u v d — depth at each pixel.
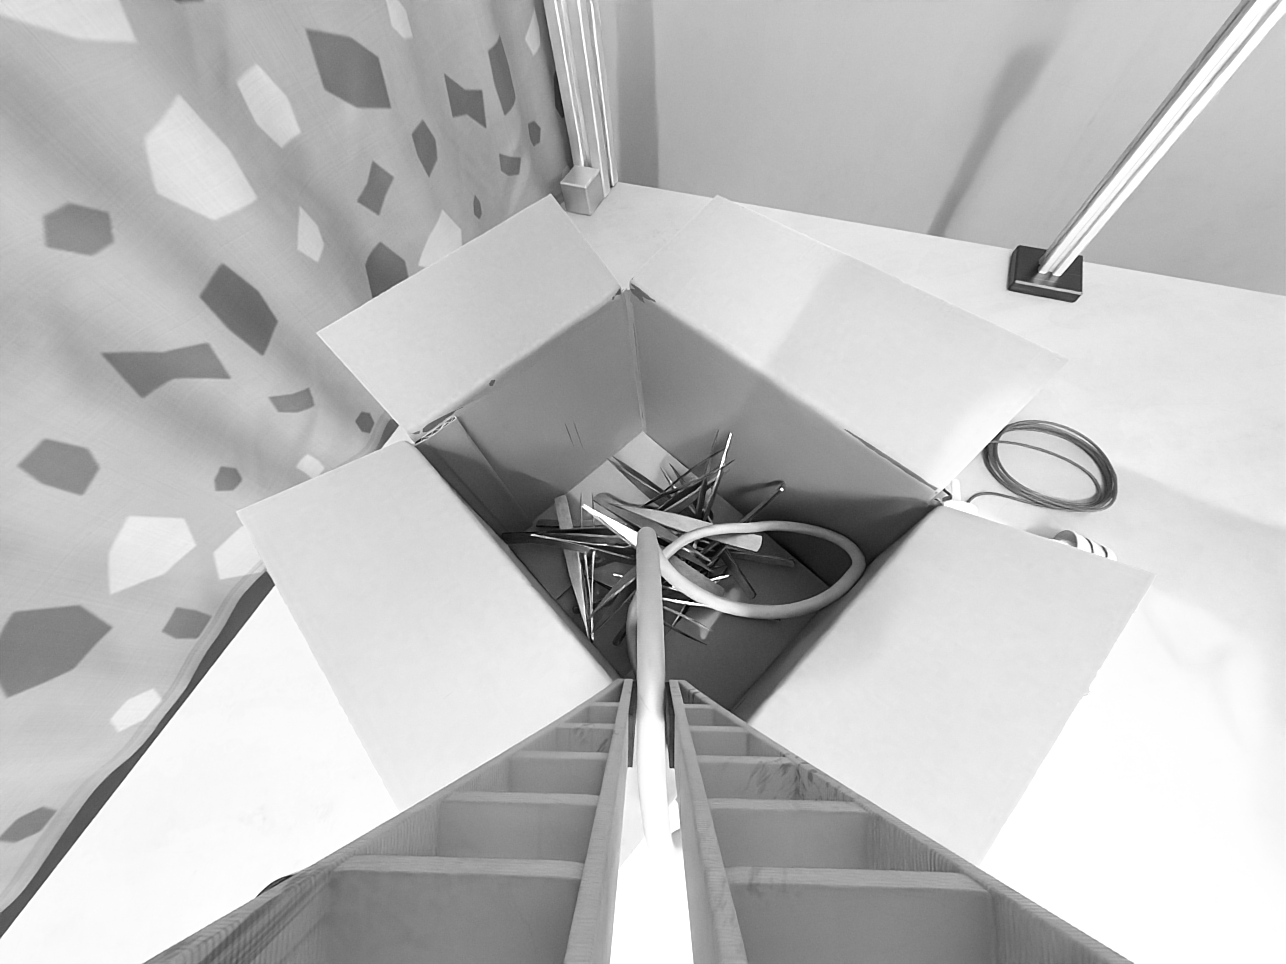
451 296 0.247
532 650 0.172
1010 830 0.270
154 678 0.323
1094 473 0.369
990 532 0.178
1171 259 0.661
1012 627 0.154
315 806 0.302
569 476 0.374
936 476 0.196
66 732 0.284
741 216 0.265
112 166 0.233
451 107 0.399
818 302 0.233
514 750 0.070
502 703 0.160
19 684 0.258
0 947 0.280
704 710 0.092
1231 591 0.321
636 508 0.334
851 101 0.655
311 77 0.298
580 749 0.080
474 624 0.176
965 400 0.199
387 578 0.183
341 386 0.388
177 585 0.328
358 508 0.201
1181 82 0.333
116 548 0.289
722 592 0.329
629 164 0.859
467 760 0.148
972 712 0.144
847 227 0.530
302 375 0.350
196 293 0.275
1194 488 0.357
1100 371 0.414
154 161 0.245
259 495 0.350
